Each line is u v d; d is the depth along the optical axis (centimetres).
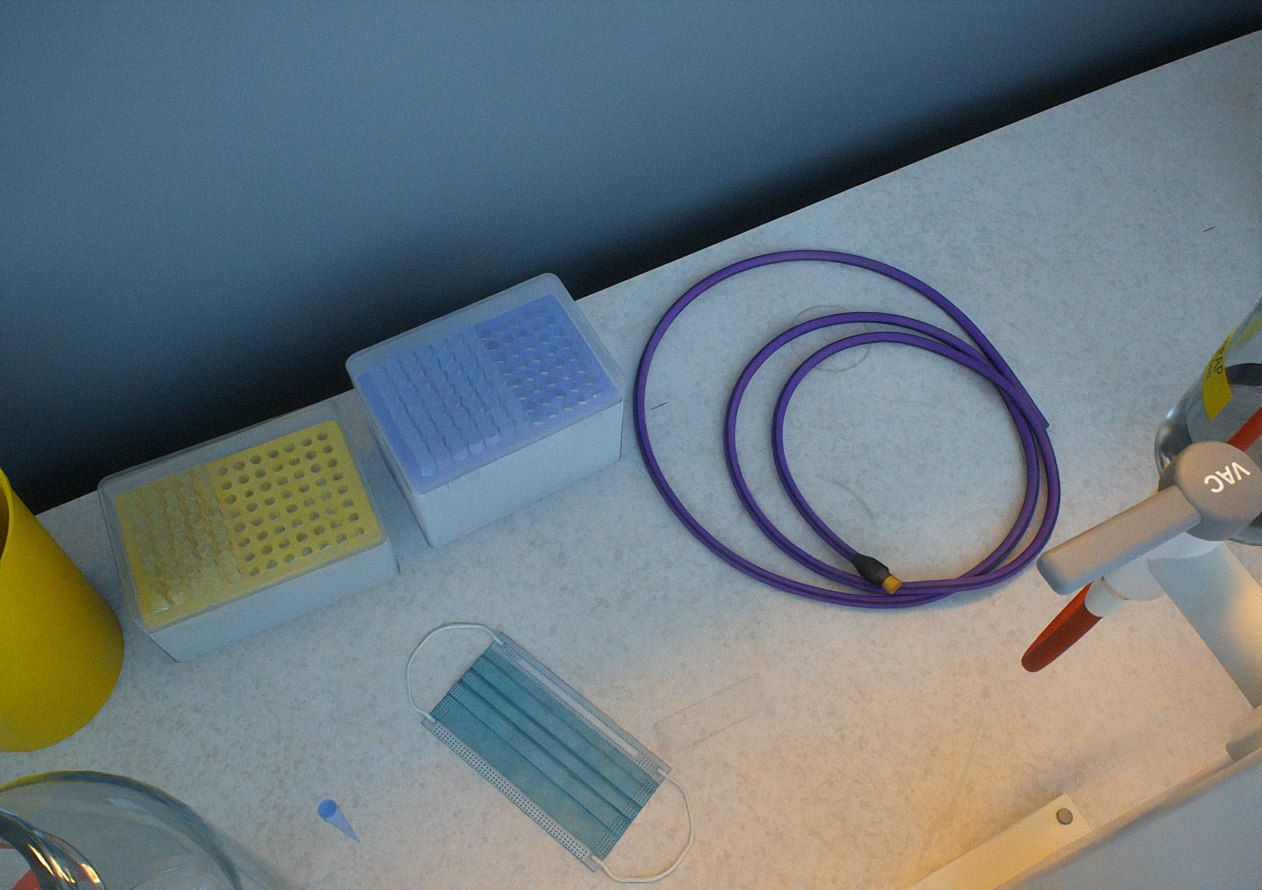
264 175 60.1
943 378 67.9
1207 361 68.7
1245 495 29.4
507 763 55.8
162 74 52.5
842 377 67.8
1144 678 58.5
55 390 65.8
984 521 63.0
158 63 51.9
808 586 60.1
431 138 63.3
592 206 74.6
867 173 86.8
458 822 54.4
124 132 54.0
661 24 64.4
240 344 69.9
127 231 58.9
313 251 66.3
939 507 63.4
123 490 63.3
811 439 65.6
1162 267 72.4
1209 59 82.8
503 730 56.5
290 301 68.8
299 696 57.5
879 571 59.5
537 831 54.3
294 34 54.0
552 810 54.7
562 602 60.2
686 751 56.3
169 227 60.0
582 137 68.9
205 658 58.5
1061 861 40.8
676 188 77.2
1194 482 29.6
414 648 58.8
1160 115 79.5
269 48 54.0
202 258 62.8
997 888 49.7
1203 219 74.6
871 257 72.6
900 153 86.7
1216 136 78.6
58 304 60.7
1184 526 29.2
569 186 71.9
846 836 54.3
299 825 54.3
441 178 66.2
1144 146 77.9
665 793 55.2
